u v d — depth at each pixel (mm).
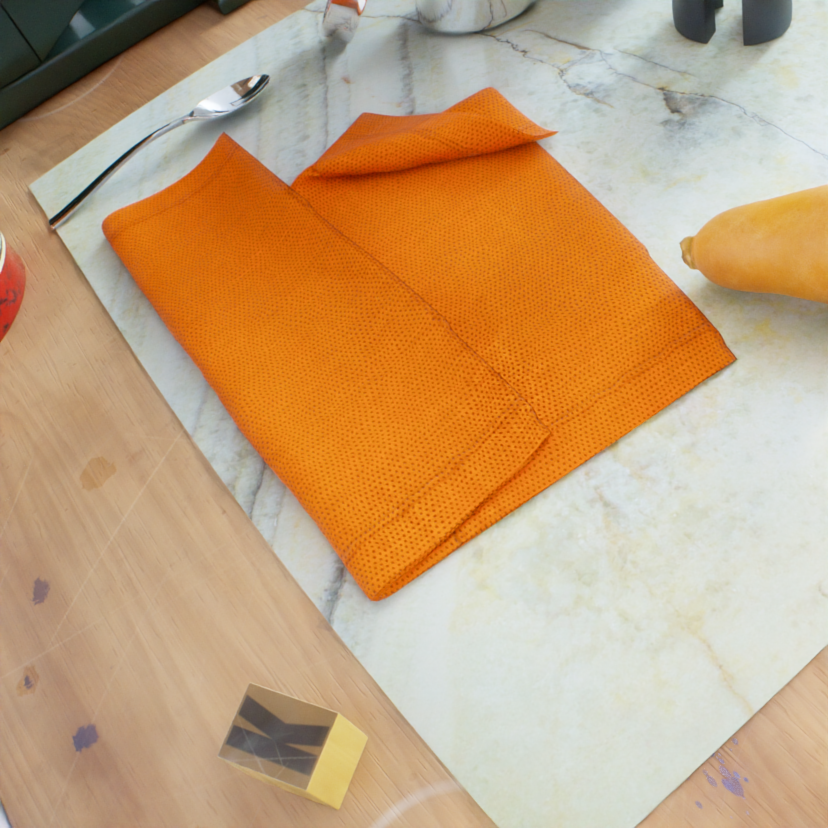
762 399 339
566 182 388
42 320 373
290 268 369
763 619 303
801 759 285
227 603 308
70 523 324
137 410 346
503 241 373
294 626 305
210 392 347
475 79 429
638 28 444
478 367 338
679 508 320
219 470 330
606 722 289
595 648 299
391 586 306
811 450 330
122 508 326
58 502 328
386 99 425
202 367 342
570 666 296
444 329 344
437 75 432
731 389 341
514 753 285
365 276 359
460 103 408
